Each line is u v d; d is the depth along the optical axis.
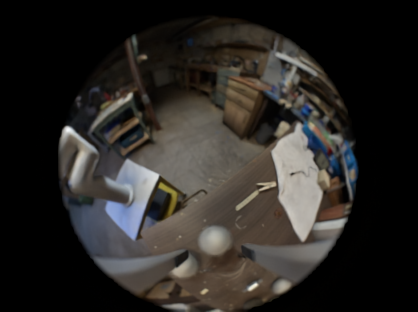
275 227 0.185
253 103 0.747
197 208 0.217
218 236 0.142
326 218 0.118
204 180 1.011
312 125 0.339
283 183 0.228
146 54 1.219
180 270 0.097
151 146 1.215
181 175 1.030
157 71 1.964
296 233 0.158
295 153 0.304
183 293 0.184
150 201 0.360
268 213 0.207
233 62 0.782
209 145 1.229
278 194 0.232
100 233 0.490
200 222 0.201
